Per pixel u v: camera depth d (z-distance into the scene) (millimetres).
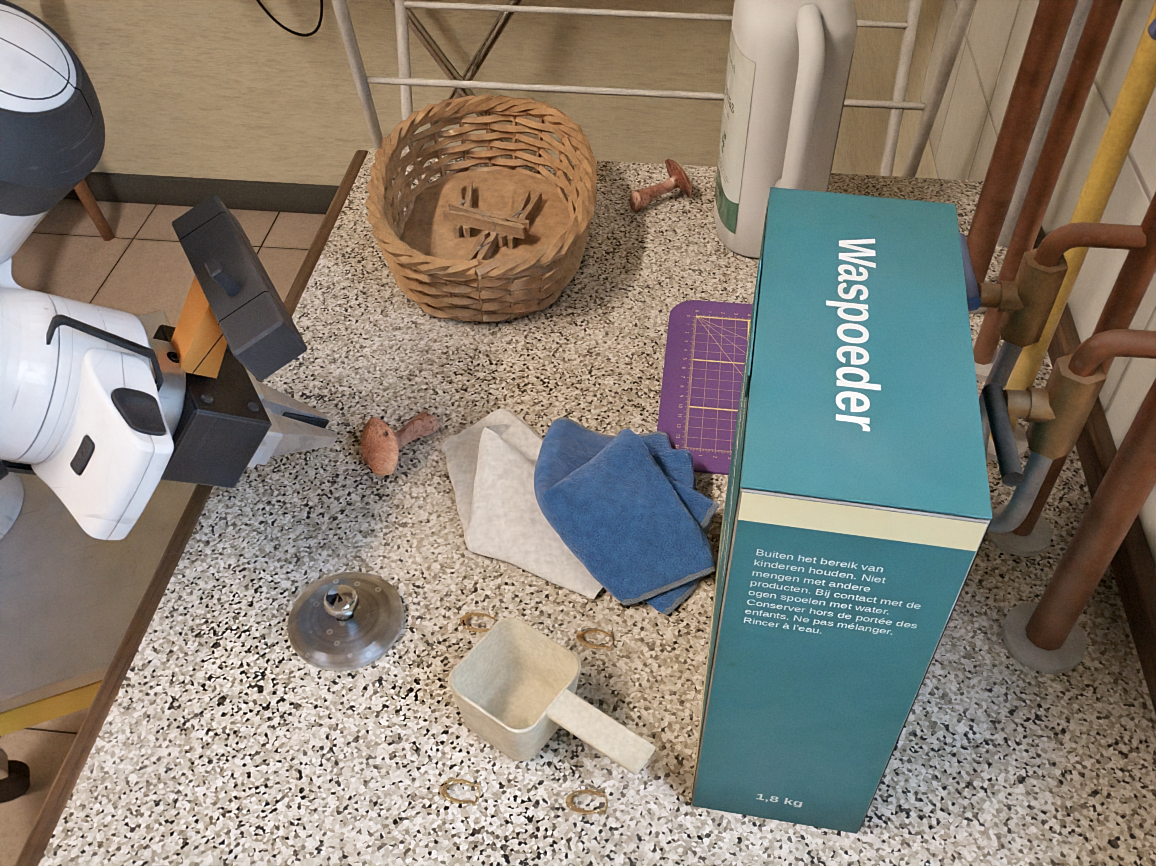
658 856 532
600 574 635
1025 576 651
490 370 783
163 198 2510
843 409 397
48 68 476
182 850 535
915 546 377
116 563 870
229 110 2339
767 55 750
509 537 650
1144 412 484
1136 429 491
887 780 559
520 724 581
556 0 2084
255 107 2327
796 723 474
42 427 521
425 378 778
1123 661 609
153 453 511
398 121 2313
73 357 523
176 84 2307
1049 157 655
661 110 2227
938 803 550
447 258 864
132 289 2303
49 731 1576
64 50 492
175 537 676
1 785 1466
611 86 2201
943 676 602
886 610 405
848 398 401
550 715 538
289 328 533
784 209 488
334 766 567
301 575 654
